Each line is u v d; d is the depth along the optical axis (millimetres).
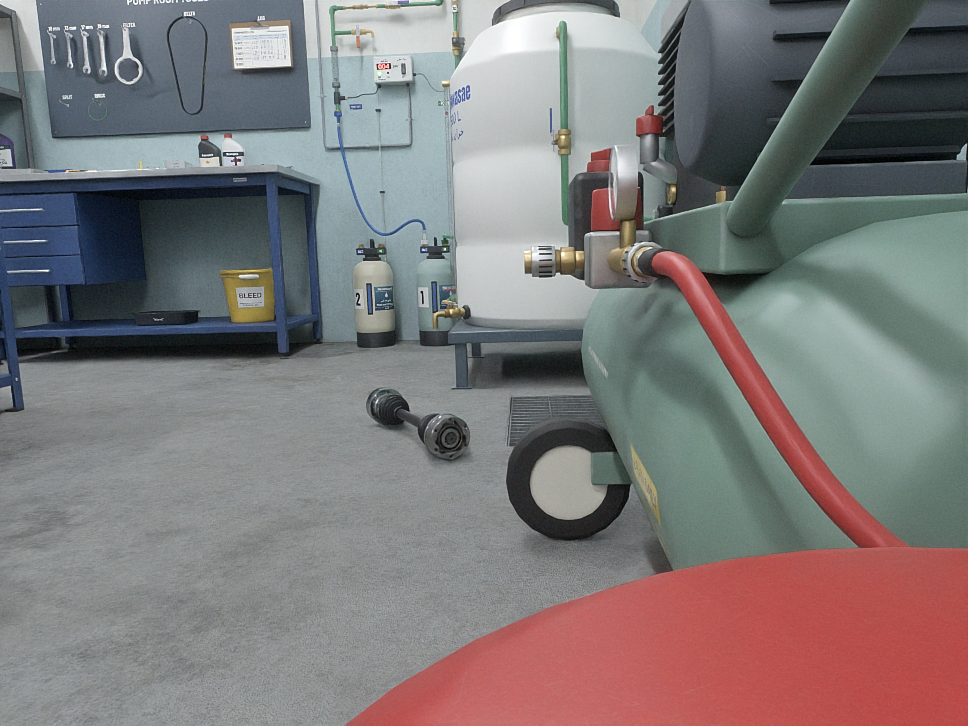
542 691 117
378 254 3592
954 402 320
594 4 2410
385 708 131
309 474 1521
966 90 507
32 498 1418
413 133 3706
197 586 1012
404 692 136
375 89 3683
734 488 381
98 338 3967
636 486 627
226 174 3170
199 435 1890
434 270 3511
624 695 112
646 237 557
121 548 1156
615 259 511
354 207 3781
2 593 1009
